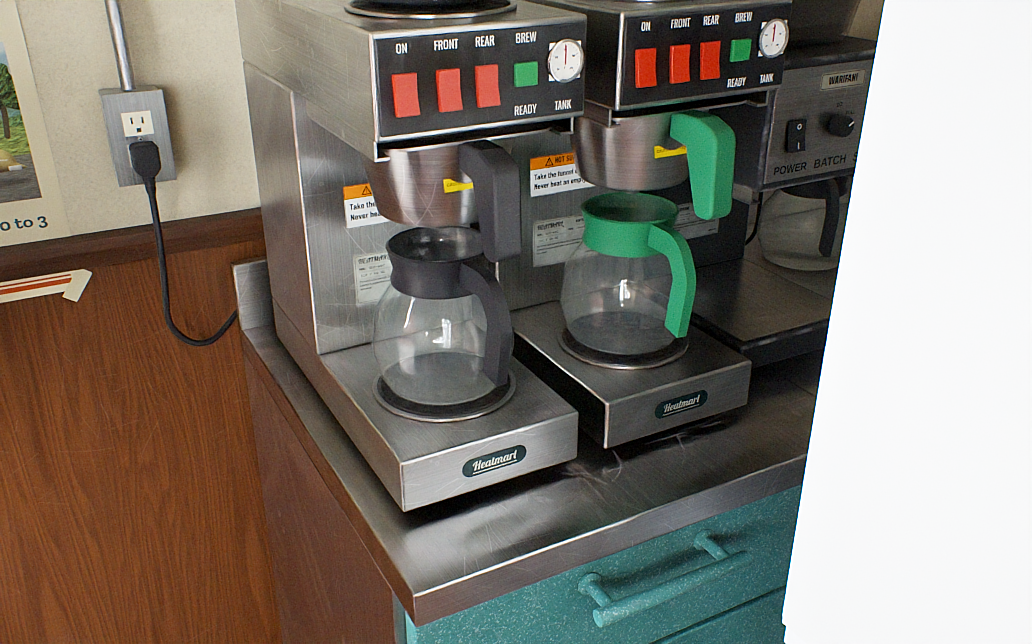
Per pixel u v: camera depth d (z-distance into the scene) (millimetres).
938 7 607
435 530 930
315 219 1041
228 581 1541
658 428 1064
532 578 912
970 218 619
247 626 1595
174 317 1325
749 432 1091
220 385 1399
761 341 1193
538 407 1002
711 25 890
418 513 955
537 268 1214
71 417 1310
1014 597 654
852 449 754
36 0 1101
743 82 935
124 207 1235
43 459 1315
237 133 1267
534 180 1158
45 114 1150
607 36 867
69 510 1362
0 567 1347
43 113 1148
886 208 675
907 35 630
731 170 921
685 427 1101
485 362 934
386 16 804
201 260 1311
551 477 1011
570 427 997
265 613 1603
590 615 1036
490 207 815
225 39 1214
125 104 1147
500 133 864
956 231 630
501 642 983
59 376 1281
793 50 1096
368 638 1040
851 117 1112
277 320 1266
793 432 1091
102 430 1339
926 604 724
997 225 603
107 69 1163
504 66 803
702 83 912
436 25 768
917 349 678
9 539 1337
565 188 1185
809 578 834
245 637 1602
